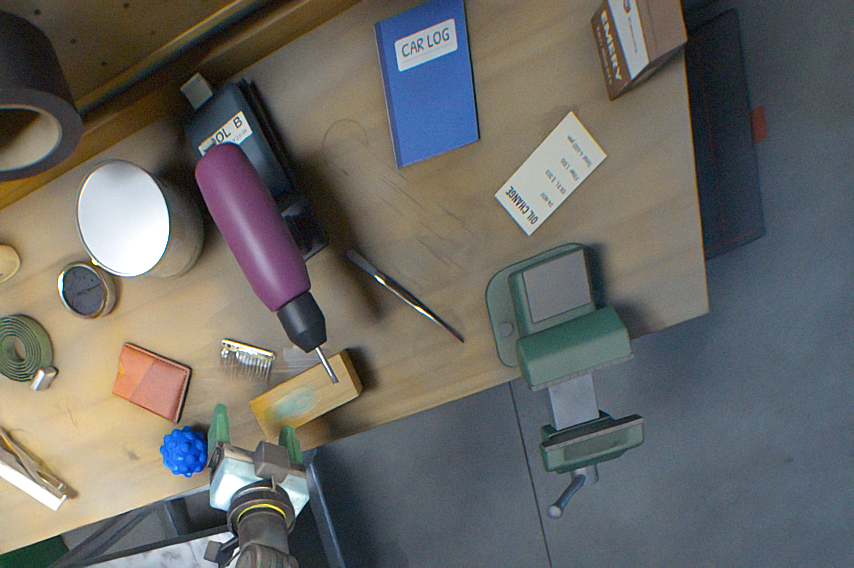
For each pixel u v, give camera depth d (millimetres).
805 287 1306
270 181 619
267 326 745
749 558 1583
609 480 1561
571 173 620
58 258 755
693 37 1106
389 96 616
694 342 1390
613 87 572
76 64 499
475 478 1623
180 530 1733
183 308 754
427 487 1658
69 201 724
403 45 596
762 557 1576
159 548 1073
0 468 821
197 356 778
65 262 756
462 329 706
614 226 636
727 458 1486
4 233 754
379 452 1639
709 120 1153
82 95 548
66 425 855
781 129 1201
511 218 650
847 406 1390
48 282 771
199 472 849
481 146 627
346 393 694
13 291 784
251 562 519
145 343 782
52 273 765
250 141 607
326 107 636
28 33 397
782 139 1207
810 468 1462
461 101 607
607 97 591
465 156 633
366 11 596
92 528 1918
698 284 645
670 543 1604
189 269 728
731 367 1398
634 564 1647
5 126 467
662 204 620
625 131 600
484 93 607
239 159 509
